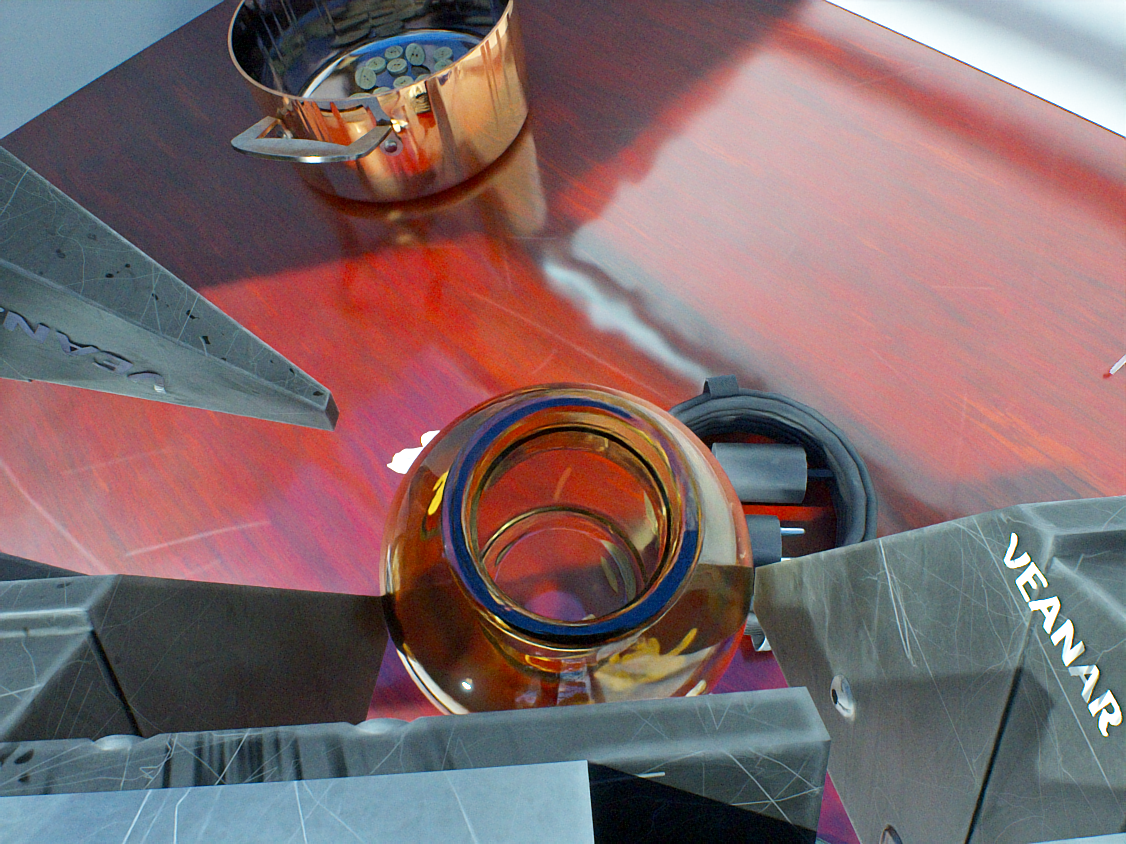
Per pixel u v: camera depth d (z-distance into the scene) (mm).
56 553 492
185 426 530
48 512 508
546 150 622
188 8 768
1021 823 63
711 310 527
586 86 655
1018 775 63
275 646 92
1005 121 583
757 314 521
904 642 83
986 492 443
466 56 519
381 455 501
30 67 699
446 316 550
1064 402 465
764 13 678
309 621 105
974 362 485
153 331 133
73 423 542
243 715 82
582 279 553
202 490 503
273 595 93
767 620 141
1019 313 499
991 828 68
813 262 537
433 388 522
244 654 83
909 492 448
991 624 66
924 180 563
